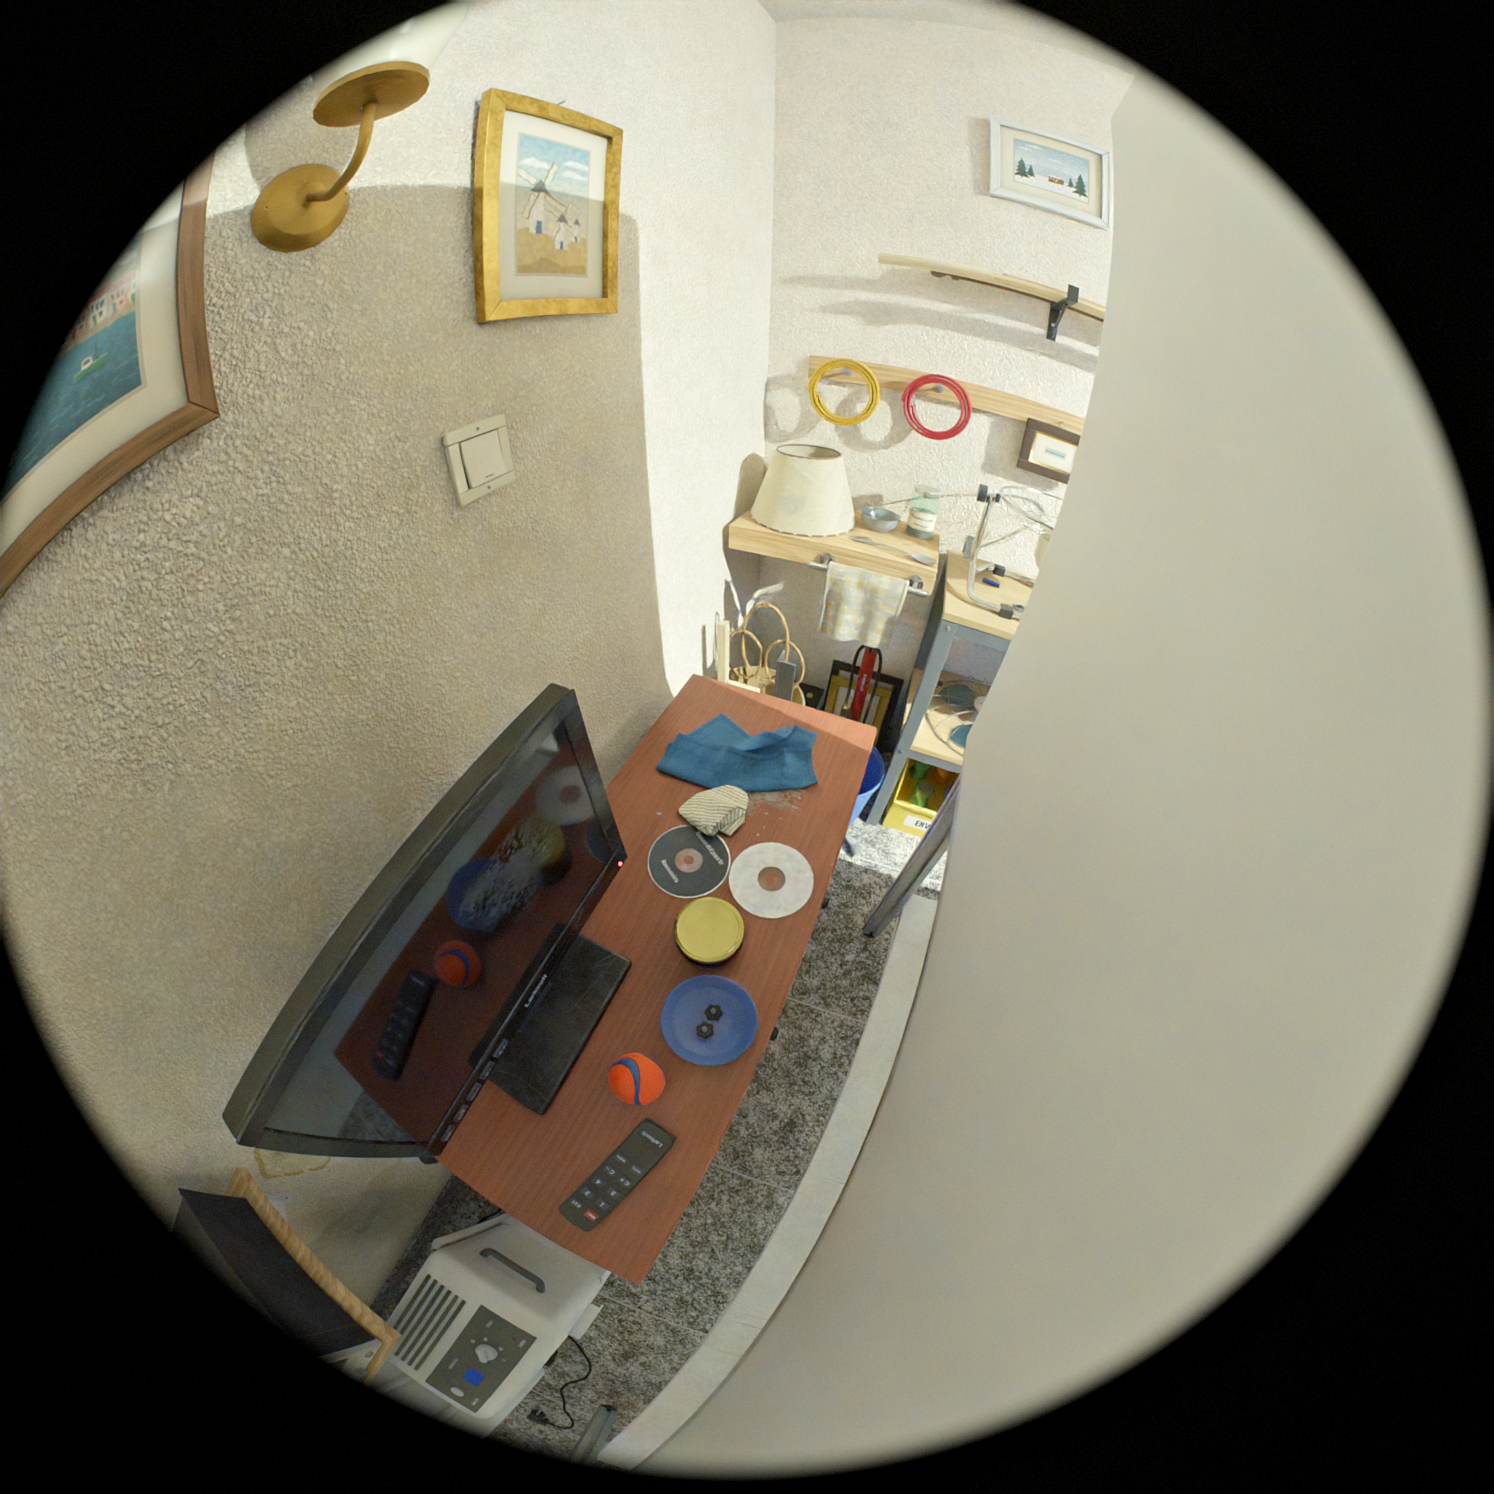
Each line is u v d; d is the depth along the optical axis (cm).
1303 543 6.8
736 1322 31.1
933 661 94.1
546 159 22.2
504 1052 42.4
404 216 16.8
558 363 43.6
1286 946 5.2
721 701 89.5
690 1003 49.8
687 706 88.4
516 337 36.4
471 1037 33.0
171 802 17.4
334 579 29.8
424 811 47.4
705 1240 56.2
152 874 14.9
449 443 35.1
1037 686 38.7
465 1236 31.4
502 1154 33.6
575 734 39.6
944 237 58.0
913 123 37.0
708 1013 48.3
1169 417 16.2
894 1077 33.7
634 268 45.3
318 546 27.2
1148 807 15.9
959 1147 16.9
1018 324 65.6
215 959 20.2
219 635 20.4
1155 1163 5.2
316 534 26.6
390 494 32.2
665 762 76.8
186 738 18.7
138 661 13.5
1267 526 8.9
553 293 36.4
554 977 50.4
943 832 75.8
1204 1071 6.0
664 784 75.2
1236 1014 6.0
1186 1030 7.8
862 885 124.0
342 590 31.0
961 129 33.9
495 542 47.1
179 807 18.2
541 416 45.4
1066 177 32.1
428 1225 43.8
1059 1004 16.6
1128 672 21.2
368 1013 21.3
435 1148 27.1
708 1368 21.5
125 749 12.9
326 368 20.4
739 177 50.5
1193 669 14.4
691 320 62.6
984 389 79.0
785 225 68.2
